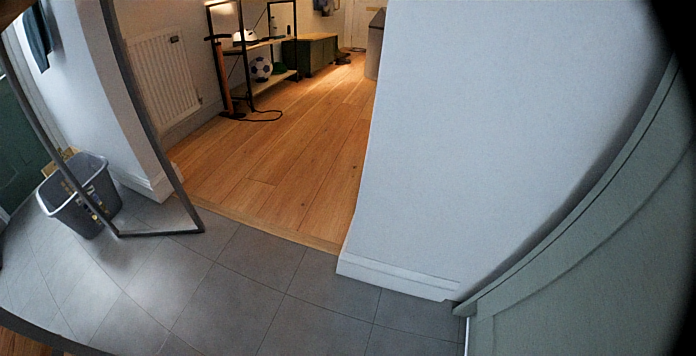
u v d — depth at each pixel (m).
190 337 0.558
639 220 0.111
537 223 0.336
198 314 0.614
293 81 2.209
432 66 0.251
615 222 0.151
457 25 0.199
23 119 0.786
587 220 0.210
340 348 0.567
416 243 0.516
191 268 0.728
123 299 0.605
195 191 1.010
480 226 0.405
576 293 0.200
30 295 0.490
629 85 0.106
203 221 0.883
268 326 0.608
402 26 0.228
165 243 0.795
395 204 0.454
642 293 0.084
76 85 0.567
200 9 1.072
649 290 0.074
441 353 0.534
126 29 0.706
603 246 0.170
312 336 0.592
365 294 0.686
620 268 0.130
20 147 0.821
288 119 1.530
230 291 0.680
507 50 0.190
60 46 0.422
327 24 3.114
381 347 0.565
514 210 0.344
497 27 0.177
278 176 1.088
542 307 0.268
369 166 0.412
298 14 2.221
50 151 0.420
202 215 0.906
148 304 0.611
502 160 0.295
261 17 1.672
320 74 2.423
